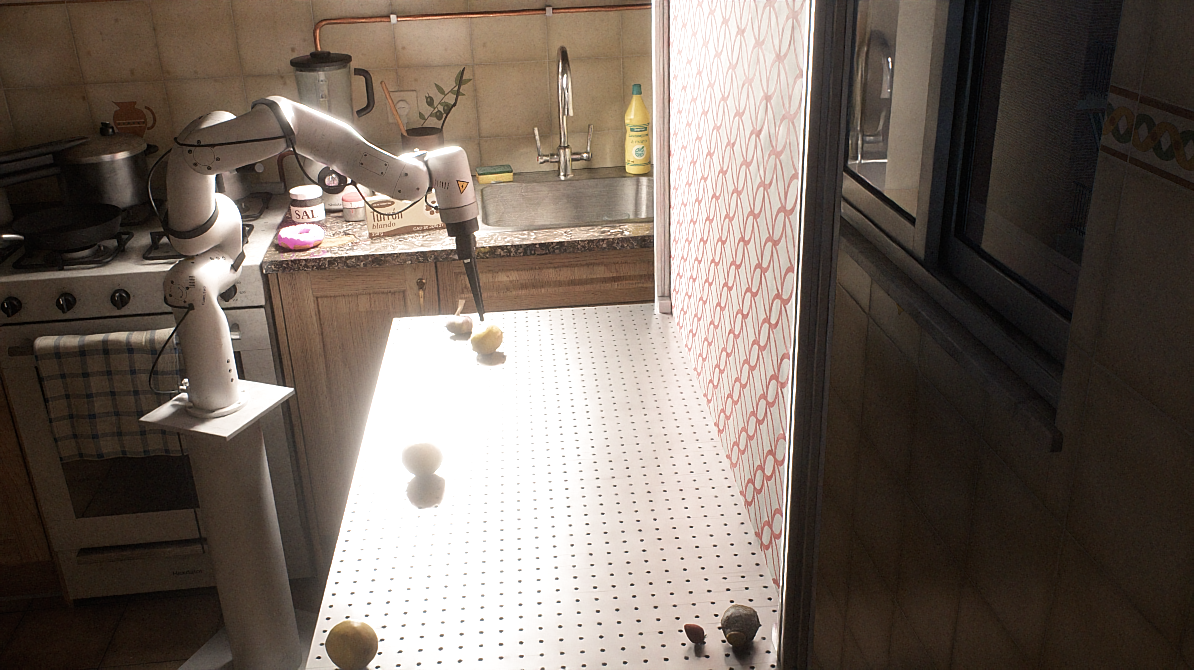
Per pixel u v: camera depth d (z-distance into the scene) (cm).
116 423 238.2
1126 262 99.6
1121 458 102.7
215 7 270.6
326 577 274.6
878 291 164.1
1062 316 123.8
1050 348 126.2
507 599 142.0
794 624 125.5
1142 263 97.1
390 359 214.2
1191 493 92.6
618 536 154.5
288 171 289.1
